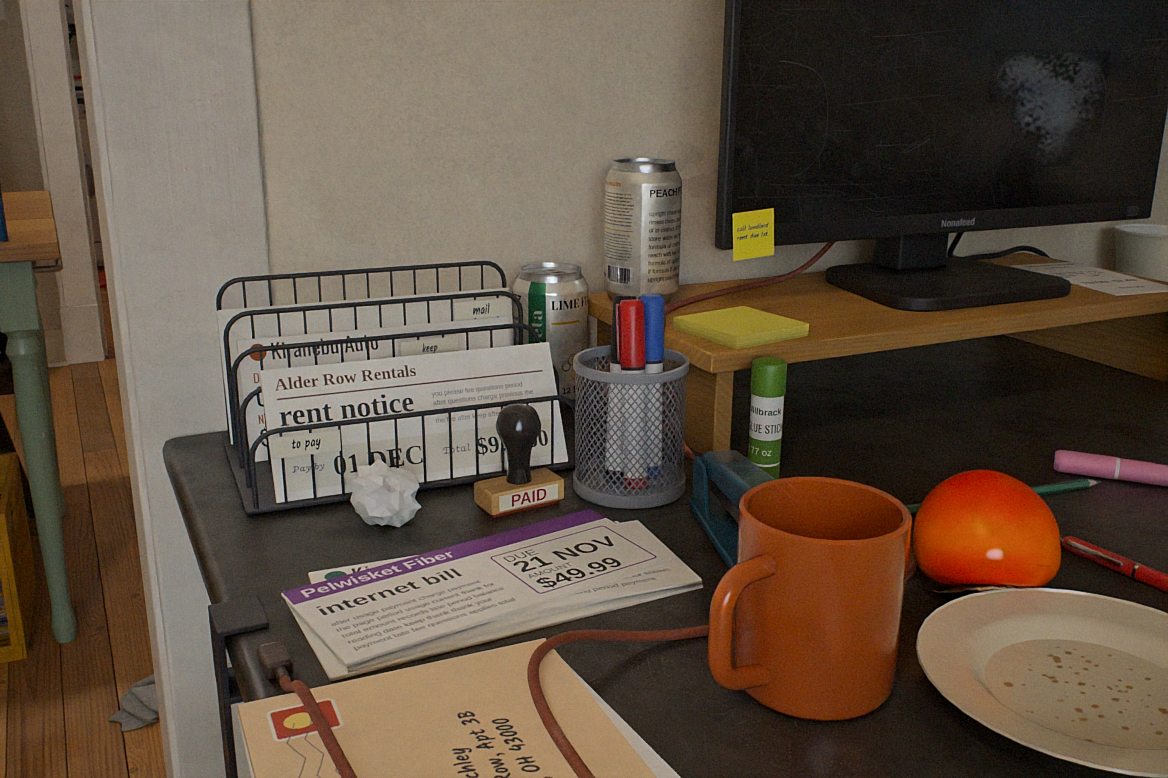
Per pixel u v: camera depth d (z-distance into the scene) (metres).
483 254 1.011
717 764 0.499
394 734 0.486
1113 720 0.525
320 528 0.740
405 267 0.919
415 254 0.983
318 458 0.777
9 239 1.832
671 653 0.590
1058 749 0.484
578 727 0.492
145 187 0.861
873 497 0.559
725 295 1.019
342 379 0.793
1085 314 0.987
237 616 0.617
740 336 0.834
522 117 0.993
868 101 0.947
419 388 0.812
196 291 0.898
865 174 0.967
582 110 1.016
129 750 1.725
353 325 0.899
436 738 0.483
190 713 0.993
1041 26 1.000
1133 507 0.784
